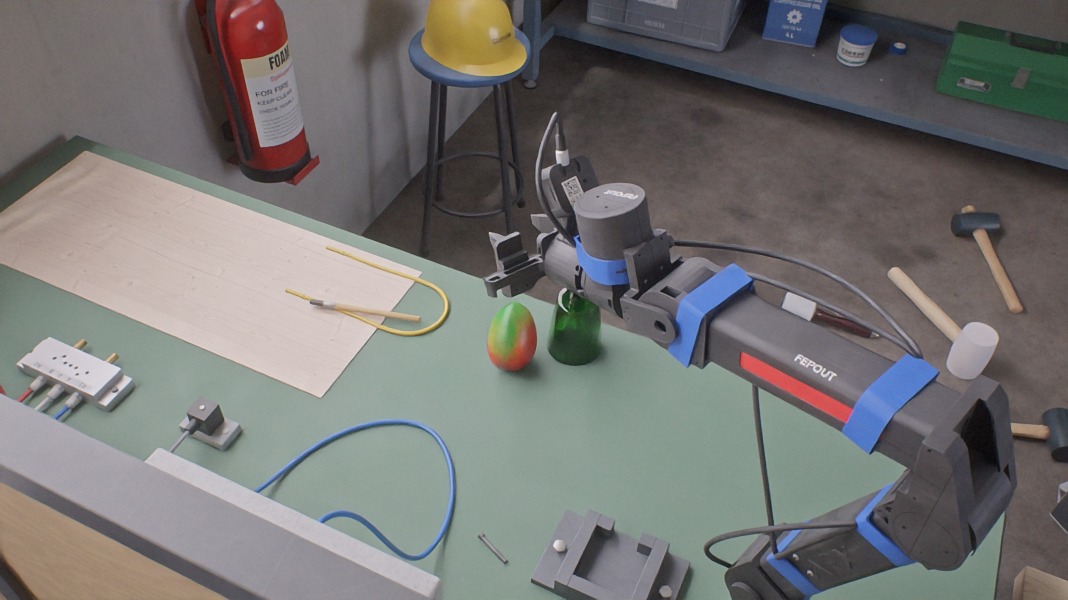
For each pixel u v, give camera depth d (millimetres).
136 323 1253
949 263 2619
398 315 1256
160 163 1801
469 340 1244
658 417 1161
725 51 3055
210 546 508
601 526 1018
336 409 1159
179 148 1836
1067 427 2137
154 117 1745
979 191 2849
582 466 1108
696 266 772
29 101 1479
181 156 1849
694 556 1028
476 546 1031
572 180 830
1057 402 2277
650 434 1143
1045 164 2952
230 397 1169
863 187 2850
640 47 3072
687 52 3046
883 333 684
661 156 2938
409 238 2644
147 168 1486
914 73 2986
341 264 1338
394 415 1155
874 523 713
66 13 1489
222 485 709
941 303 2507
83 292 1288
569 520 1045
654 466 1110
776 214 2752
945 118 2813
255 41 1701
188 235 1375
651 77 3256
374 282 1314
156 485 534
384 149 2610
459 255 2599
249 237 1374
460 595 990
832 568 779
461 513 1060
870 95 2891
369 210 2648
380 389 1183
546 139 796
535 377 1202
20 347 1219
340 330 1249
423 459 1110
